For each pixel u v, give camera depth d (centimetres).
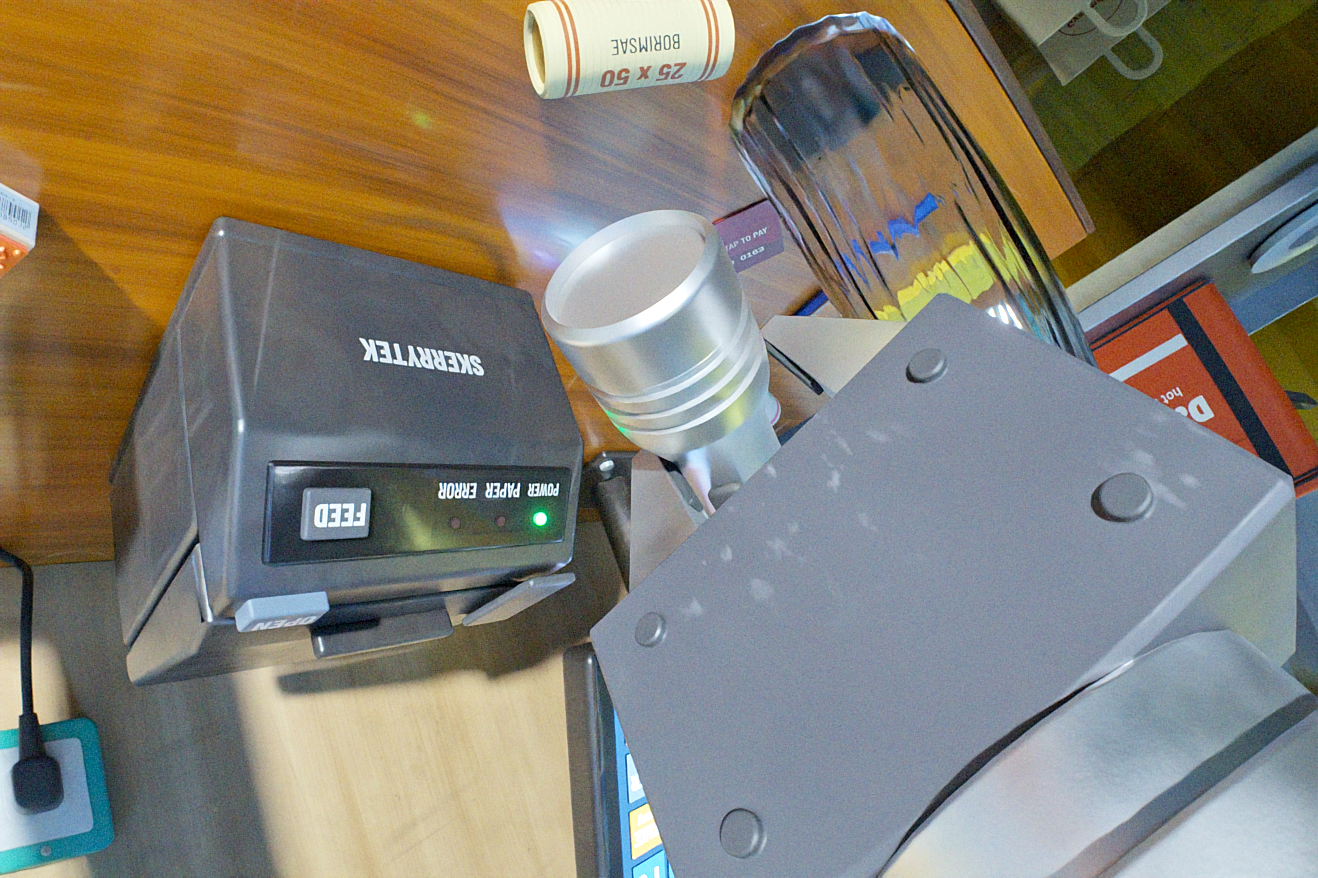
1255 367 78.1
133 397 28.0
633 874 42.5
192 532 20.9
